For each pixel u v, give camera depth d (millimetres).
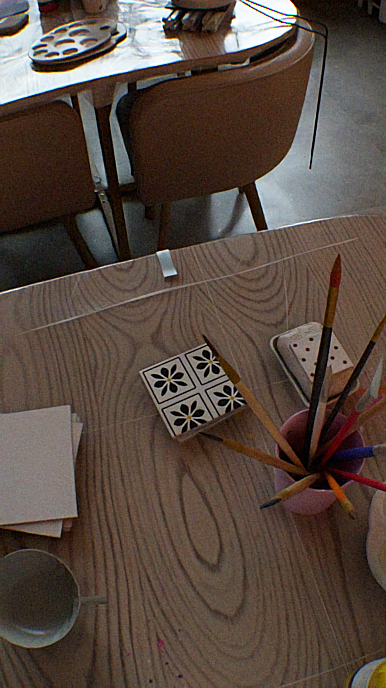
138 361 642
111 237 1760
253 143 1198
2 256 1747
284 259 724
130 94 1451
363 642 472
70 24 1115
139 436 591
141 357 644
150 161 1150
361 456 471
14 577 488
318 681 452
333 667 459
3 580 479
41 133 1038
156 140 1104
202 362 624
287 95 1144
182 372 617
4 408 607
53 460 559
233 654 469
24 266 1721
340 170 1973
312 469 567
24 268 1716
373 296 693
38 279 1690
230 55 1045
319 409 443
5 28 1147
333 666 460
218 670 461
